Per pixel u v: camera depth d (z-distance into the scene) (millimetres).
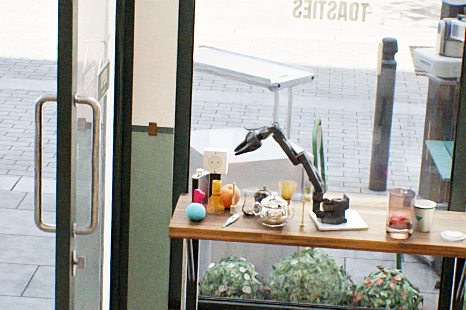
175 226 4457
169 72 4734
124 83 4820
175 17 4676
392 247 4418
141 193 4873
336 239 4424
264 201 4501
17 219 7232
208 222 4510
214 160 4713
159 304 4994
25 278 6442
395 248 4418
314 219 4560
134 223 4909
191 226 4464
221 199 4596
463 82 4688
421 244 4408
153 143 4815
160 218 4896
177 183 4873
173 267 4969
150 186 4863
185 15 4692
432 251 4411
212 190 4589
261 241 4445
